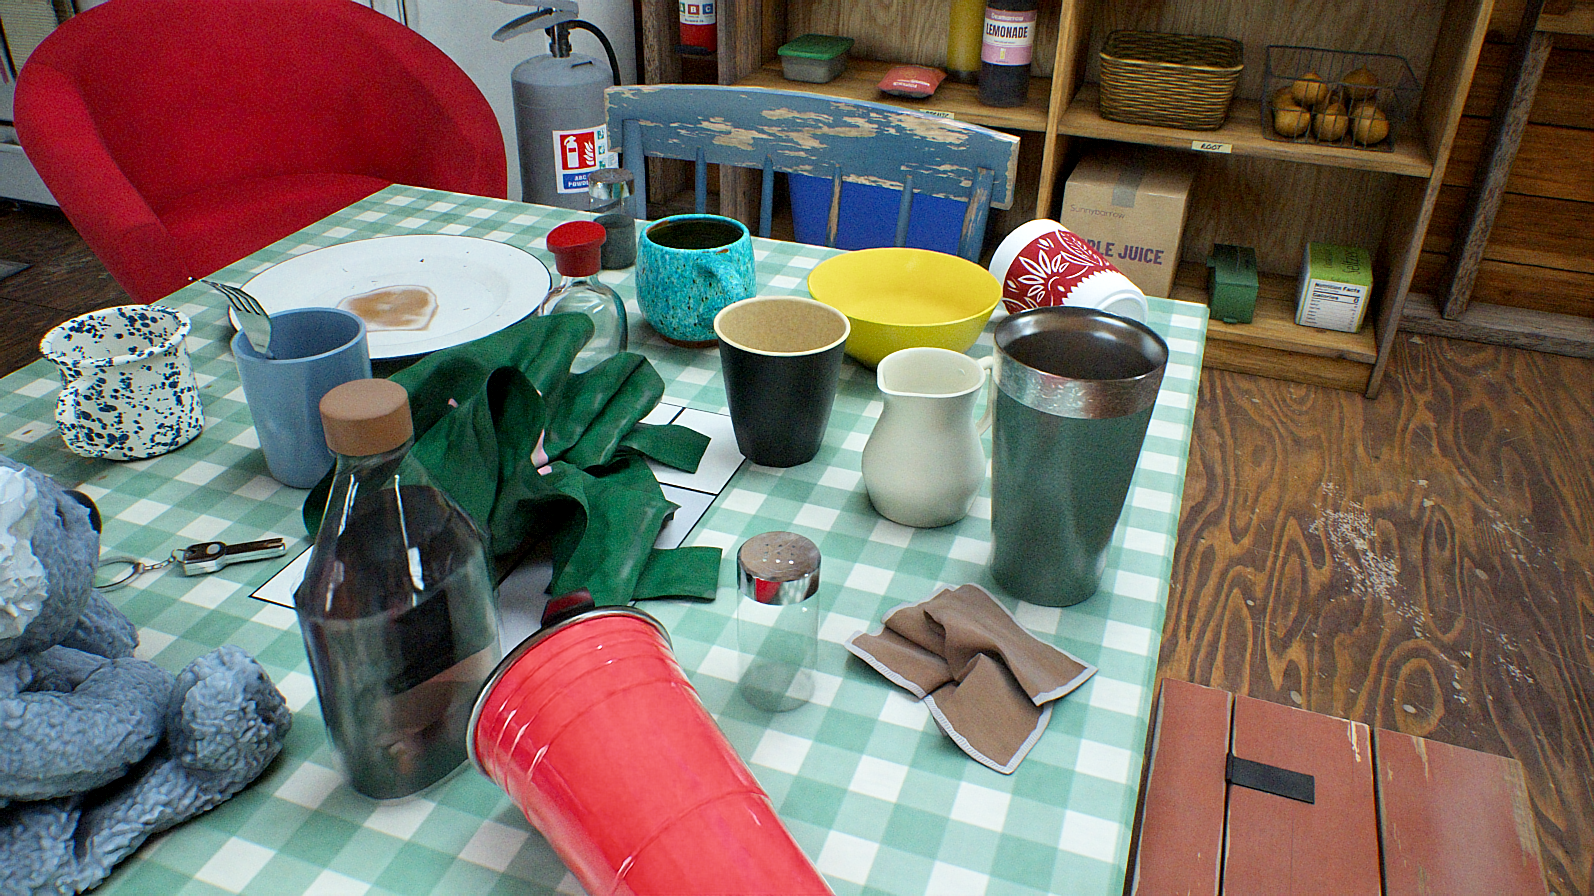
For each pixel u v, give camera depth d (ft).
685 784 1.508
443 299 3.385
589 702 1.593
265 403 2.443
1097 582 2.275
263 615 2.193
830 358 2.523
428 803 1.818
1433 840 3.046
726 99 3.952
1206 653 5.918
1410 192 8.062
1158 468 2.698
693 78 10.743
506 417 2.230
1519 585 6.444
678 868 1.437
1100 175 8.501
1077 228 8.487
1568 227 8.922
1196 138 7.852
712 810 1.487
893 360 2.464
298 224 6.619
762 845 1.464
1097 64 9.016
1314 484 7.290
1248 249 8.949
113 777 1.691
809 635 2.176
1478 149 8.881
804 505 2.542
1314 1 8.320
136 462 2.637
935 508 2.423
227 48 7.189
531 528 2.447
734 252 3.043
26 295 9.318
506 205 4.098
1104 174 8.523
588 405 2.599
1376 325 8.387
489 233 3.868
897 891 1.697
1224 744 3.330
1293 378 8.439
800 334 2.730
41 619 1.584
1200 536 6.789
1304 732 3.375
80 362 2.480
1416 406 8.180
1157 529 2.490
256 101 7.350
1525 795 3.183
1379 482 7.324
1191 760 3.275
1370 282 8.184
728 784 1.528
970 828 1.798
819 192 9.068
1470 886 2.924
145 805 1.703
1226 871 2.954
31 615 1.528
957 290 3.215
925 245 9.016
